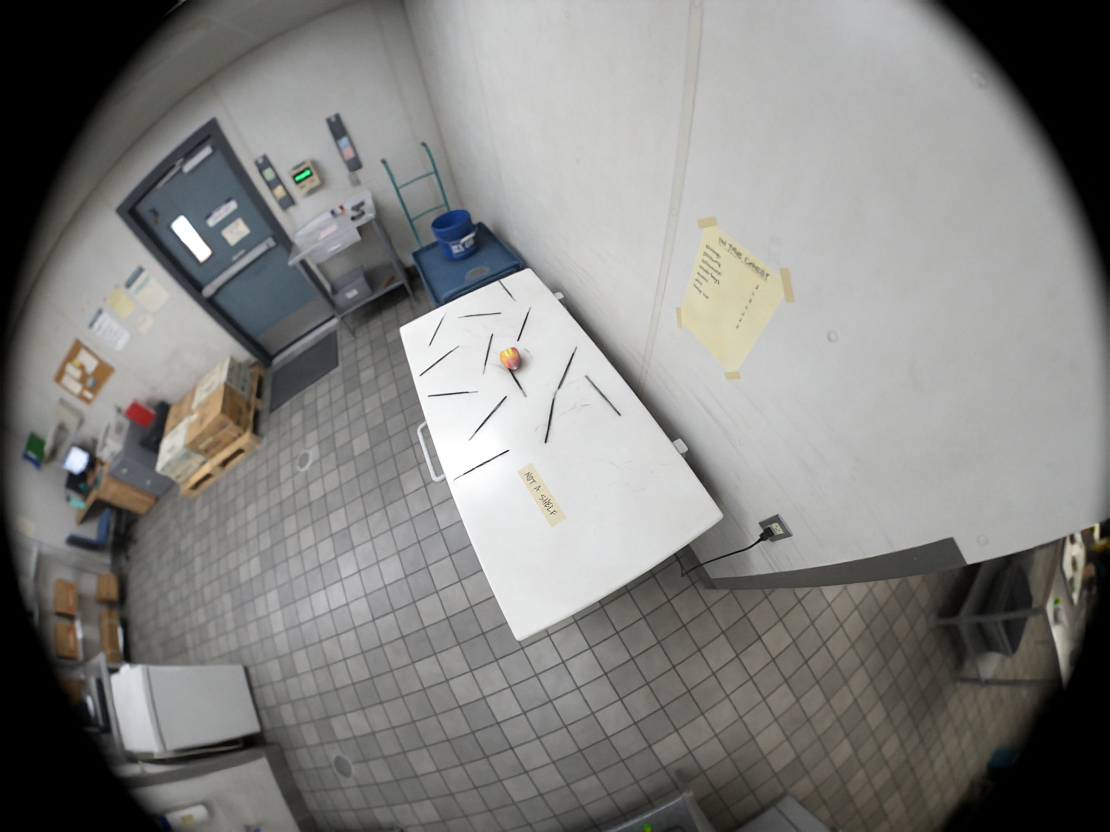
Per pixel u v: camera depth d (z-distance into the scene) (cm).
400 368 232.2
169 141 71.7
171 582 155.2
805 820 59.4
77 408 109.5
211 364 213.5
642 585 150.1
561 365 109.5
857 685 103.6
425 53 119.4
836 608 127.5
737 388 68.0
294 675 130.3
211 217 136.8
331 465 198.0
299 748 106.2
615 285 96.6
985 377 18.5
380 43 112.3
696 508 83.2
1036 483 13.1
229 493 194.4
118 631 108.4
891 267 25.7
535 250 146.3
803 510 61.6
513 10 48.5
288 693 124.0
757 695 114.9
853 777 75.1
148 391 174.4
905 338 28.0
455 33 79.0
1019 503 15.7
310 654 137.7
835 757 85.8
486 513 88.0
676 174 50.4
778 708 109.1
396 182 206.9
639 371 111.8
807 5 12.1
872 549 44.2
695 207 51.6
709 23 23.3
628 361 116.1
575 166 77.9
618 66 42.1
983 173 9.5
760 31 19.3
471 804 98.3
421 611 151.2
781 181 33.5
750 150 34.5
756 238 43.7
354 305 235.5
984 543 21.2
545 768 108.9
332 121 141.2
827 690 107.2
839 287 34.5
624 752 110.4
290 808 74.7
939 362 24.3
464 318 125.8
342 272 241.7
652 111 44.5
